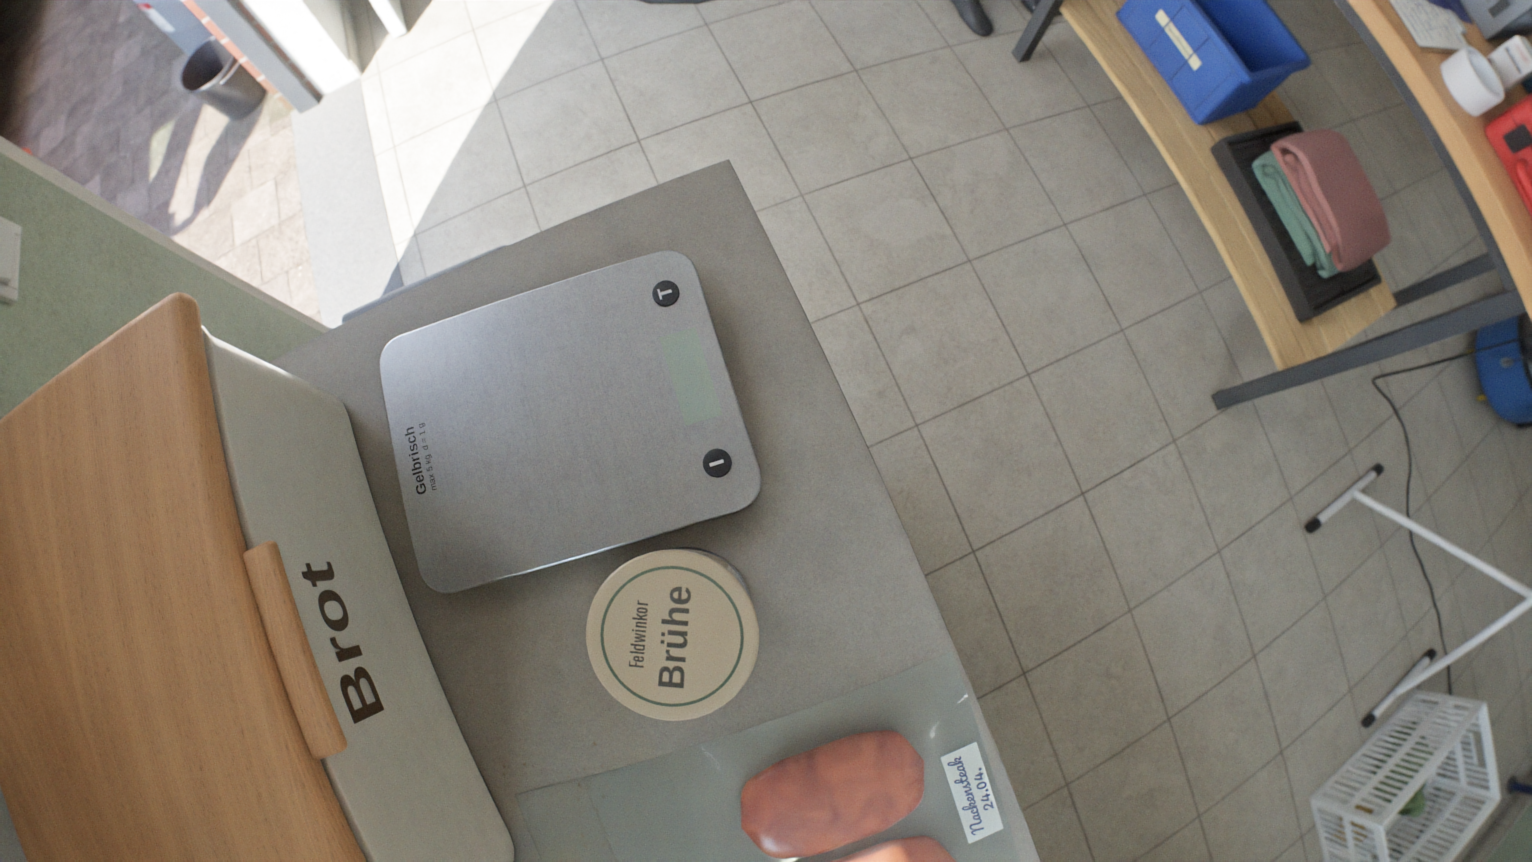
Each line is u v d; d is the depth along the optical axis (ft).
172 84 5.038
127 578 0.730
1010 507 4.279
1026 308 4.559
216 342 0.918
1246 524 4.251
